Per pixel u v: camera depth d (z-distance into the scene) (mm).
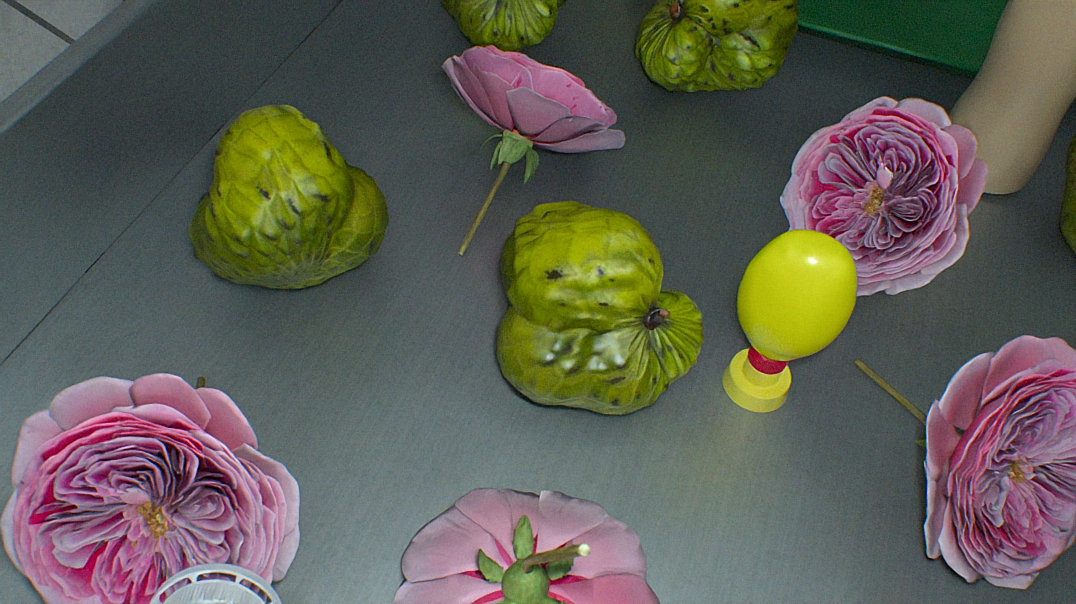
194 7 464
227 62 509
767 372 410
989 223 519
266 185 384
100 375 412
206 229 392
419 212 492
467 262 471
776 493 398
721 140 548
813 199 480
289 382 417
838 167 475
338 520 375
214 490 327
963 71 600
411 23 603
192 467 312
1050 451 368
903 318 468
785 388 421
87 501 315
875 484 404
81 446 306
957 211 436
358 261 435
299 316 441
